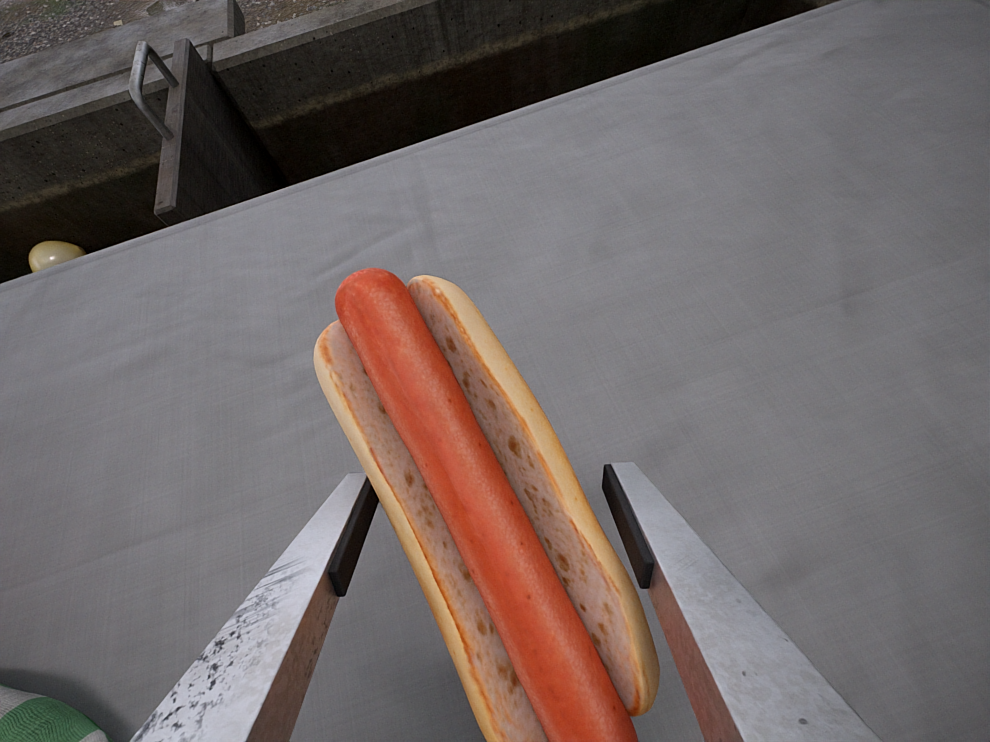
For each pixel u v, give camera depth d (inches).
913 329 7.07
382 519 6.91
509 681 3.63
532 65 26.02
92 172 24.18
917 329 7.06
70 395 9.02
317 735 5.73
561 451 3.86
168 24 24.53
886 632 5.37
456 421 3.57
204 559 7.03
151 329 9.55
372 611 6.32
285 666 2.57
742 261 8.14
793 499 6.19
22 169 23.07
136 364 9.15
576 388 7.45
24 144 22.12
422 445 3.54
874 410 6.58
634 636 3.39
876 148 8.93
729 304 7.77
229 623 2.80
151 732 2.22
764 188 8.87
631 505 3.61
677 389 7.18
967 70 9.57
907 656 5.24
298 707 2.70
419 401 3.49
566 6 23.77
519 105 28.00
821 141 9.23
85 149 23.10
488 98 27.01
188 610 6.70
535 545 3.59
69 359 9.50
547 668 3.23
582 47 25.94
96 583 7.10
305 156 26.87
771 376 7.06
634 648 3.36
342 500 3.95
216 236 10.68
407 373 3.49
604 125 10.48
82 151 23.14
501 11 23.08
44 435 8.64
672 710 5.32
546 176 9.96
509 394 3.72
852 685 5.19
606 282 8.37
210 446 7.98
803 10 23.19
